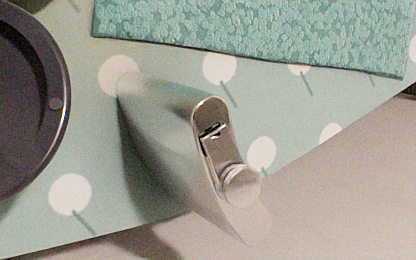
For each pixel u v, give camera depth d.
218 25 0.345
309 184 0.551
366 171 0.587
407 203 0.494
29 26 0.221
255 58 0.372
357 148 0.675
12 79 0.228
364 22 0.422
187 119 0.246
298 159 0.634
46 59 0.219
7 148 0.222
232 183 0.248
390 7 0.436
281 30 0.375
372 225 0.449
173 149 0.275
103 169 0.326
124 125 0.327
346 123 0.439
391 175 0.573
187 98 0.252
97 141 0.319
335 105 0.427
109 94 0.317
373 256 0.395
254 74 0.374
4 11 0.220
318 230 0.443
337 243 0.419
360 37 0.422
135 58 0.321
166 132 0.274
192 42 0.337
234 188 0.250
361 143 0.697
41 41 0.220
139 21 0.313
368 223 0.454
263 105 0.385
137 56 0.321
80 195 0.321
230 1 0.347
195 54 0.344
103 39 0.307
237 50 0.358
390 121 0.814
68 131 0.307
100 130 0.319
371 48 0.432
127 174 0.336
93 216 0.329
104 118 0.318
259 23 0.363
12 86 0.228
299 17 0.382
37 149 0.211
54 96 0.217
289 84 0.394
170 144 0.276
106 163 0.326
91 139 0.317
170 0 0.322
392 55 0.449
